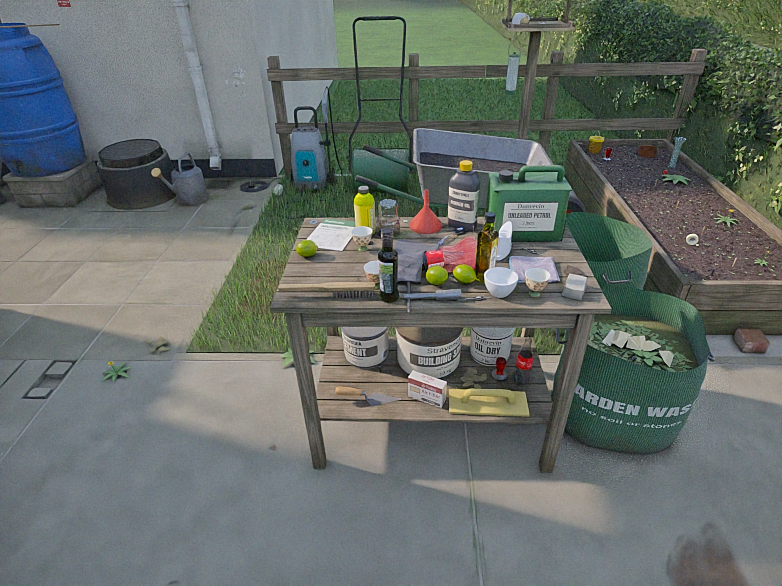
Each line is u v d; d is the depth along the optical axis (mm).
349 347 1935
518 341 2088
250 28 3569
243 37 3605
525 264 1563
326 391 1881
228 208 3731
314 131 3701
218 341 2426
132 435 2014
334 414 1788
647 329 1966
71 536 1671
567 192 1590
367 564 1576
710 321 2388
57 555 1620
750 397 2103
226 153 4112
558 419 1661
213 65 3722
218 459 1911
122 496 1790
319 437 1759
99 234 3441
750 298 2303
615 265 2169
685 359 1821
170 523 1702
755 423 1991
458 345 1880
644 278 2257
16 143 3460
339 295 1450
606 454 1889
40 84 3395
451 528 1666
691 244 2639
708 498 1731
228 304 2728
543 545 1612
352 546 1624
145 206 3748
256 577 1551
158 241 3338
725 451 1887
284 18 4441
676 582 1508
